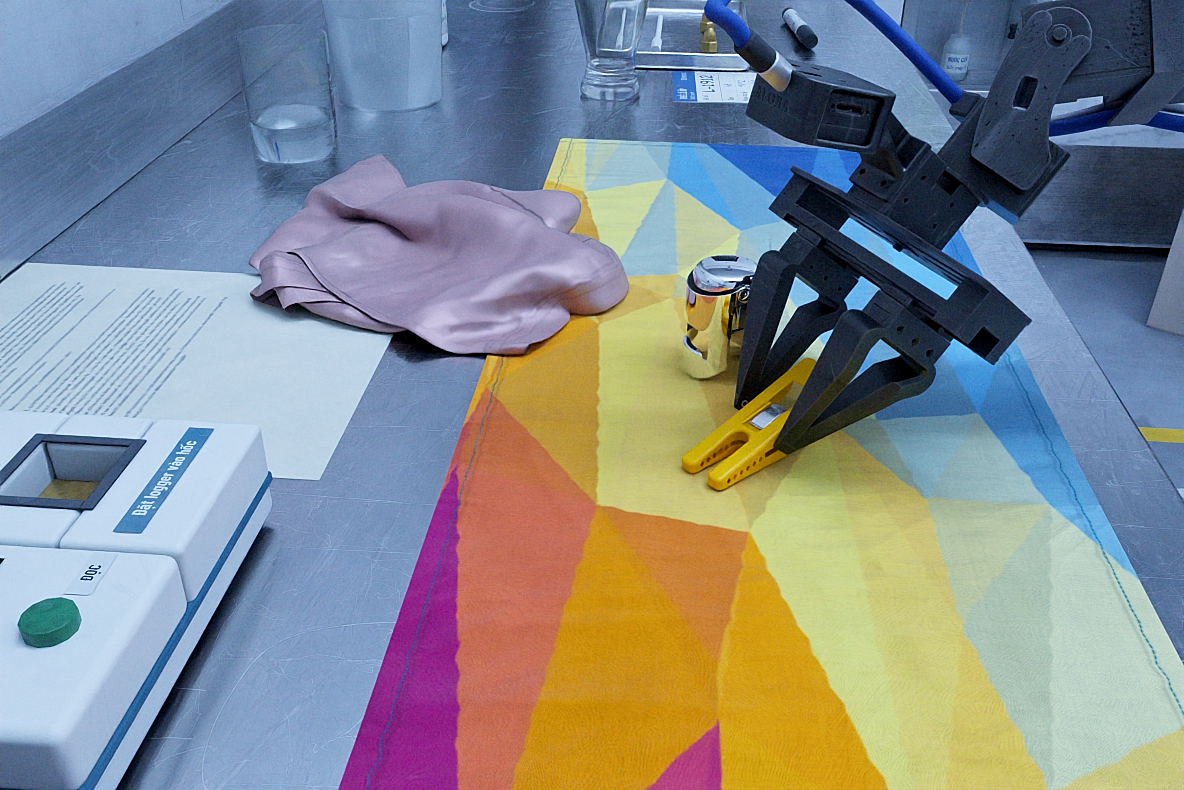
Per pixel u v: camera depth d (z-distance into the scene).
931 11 2.836
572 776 0.370
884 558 0.468
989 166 0.475
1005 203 0.486
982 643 0.426
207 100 0.973
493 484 0.510
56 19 0.884
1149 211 2.858
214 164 0.876
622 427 0.554
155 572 0.383
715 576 0.457
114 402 0.570
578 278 0.645
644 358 0.614
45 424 0.461
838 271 0.541
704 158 0.900
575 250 0.658
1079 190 2.844
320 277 0.663
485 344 0.617
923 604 0.444
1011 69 0.472
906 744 0.383
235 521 0.442
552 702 0.397
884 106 0.442
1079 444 0.547
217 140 0.925
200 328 0.640
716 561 0.465
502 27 1.281
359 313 0.639
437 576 0.455
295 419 0.558
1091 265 2.880
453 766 0.373
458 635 0.426
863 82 0.456
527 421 0.557
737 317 0.577
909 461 0.531
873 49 1.211
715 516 0.492
